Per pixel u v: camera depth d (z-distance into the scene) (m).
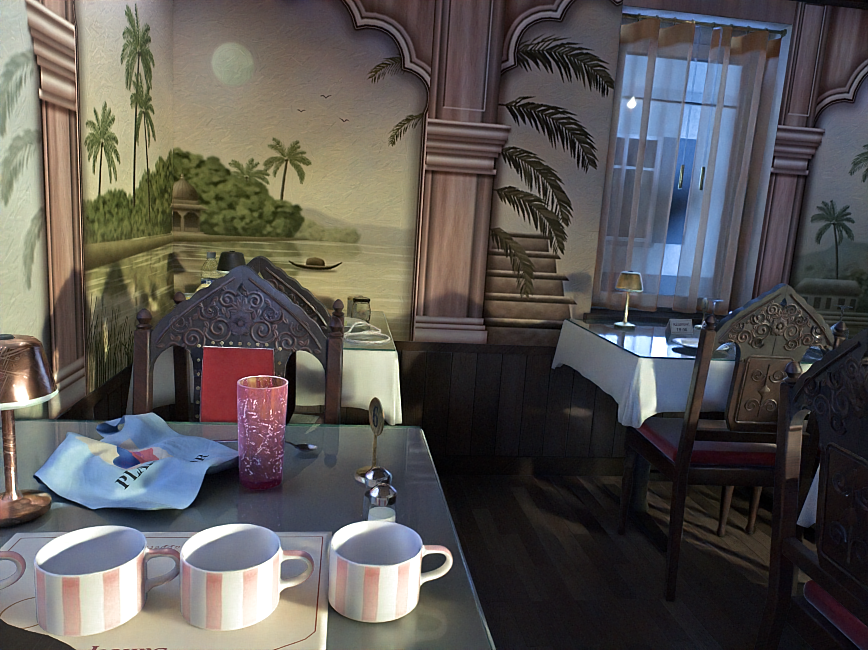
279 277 1.658
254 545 0.717
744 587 2.164
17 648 0.269
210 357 1.376
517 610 1.956
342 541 0.724
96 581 0.607
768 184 2.892
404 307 2.779
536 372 2.909
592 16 2.662
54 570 0.663
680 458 1.999
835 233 2.977
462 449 2.930
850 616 1.223
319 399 1.953
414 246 2.738
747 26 2.802
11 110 1.326
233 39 2.503
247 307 1.390
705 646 1.844
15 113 1.342
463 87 2.646
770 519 2.694
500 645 1.790
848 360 1.094
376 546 0.748
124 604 0.631
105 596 0.615
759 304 1.874
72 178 1.630
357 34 2.557
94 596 0.609
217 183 2.590
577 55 2.682
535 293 2.844
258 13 2.497
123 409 2.079
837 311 3.051
